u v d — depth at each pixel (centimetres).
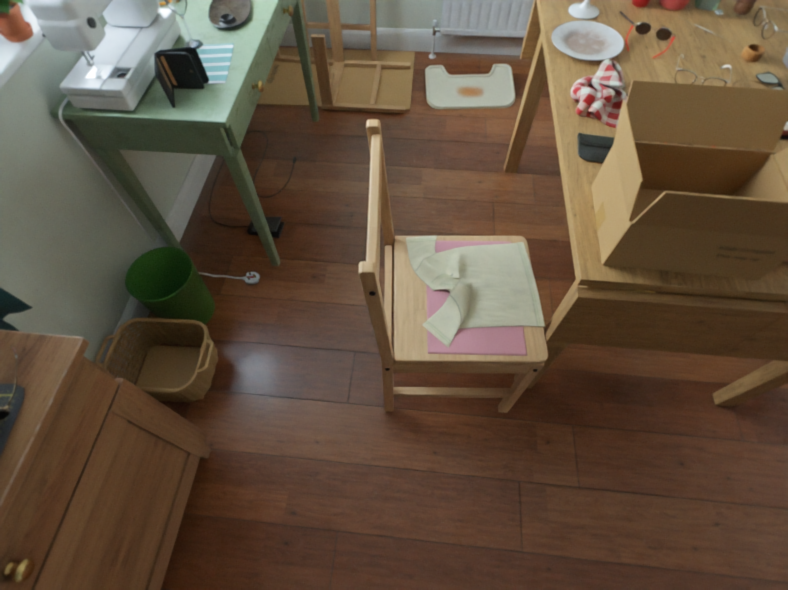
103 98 116.9
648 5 142.1
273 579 127.1
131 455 99.7
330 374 158.5
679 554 128.4
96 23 107.1
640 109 87.9
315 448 145.5
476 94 235.1
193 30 141.1
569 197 100.7
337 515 135.2
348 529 133.2
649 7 141.4
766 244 79.8
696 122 87.7
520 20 233.7
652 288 89.7
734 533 130.9
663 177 97.1
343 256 185.1
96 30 108.3
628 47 129.3
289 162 214.4
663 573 126.1
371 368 159.4
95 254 143.6
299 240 189.8
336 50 245.4
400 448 145.0
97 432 87.2
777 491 136.4
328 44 262.1
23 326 119.1
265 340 165.9
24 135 115.0
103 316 149.6
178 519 121.8
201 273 181.3
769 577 125.2
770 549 128.6
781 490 136.6
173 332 157.6
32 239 119.8
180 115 119.6
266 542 131.9
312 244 188.6
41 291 124.0
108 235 148.9
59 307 130.7
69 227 132.1
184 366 160.6
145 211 159.9
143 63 121.7
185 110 120.6
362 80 245.8
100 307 147.8
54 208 126.2
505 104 231.1
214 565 129.1
